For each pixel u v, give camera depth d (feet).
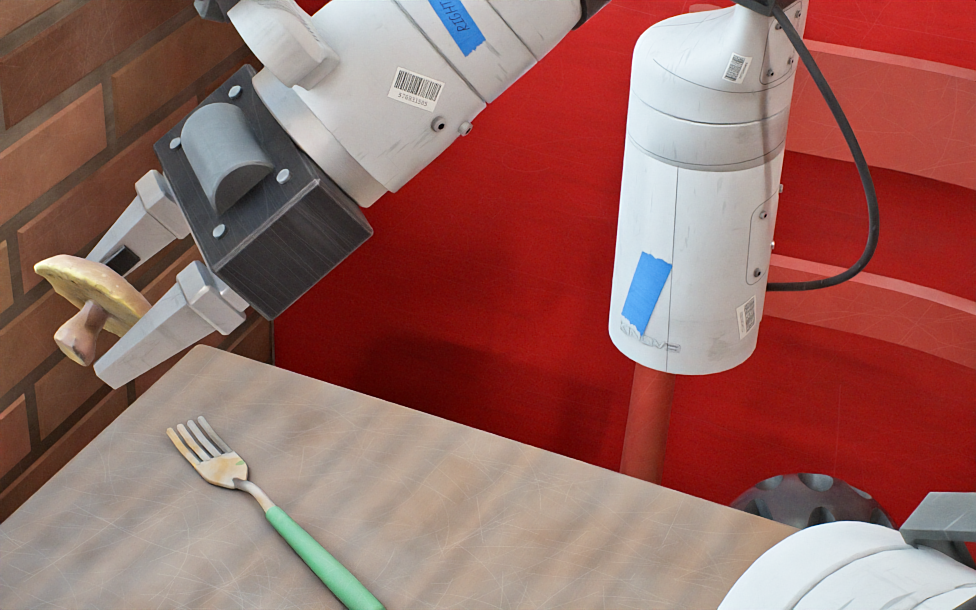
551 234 5.119
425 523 3.361
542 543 3.326
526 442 5.526
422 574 3.247
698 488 5.345
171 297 2.440
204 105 2.602
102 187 4.612
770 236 3.699
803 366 4.993
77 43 4.351
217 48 4.957
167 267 5.031
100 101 4.504
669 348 3.742
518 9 2.381
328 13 2.433
